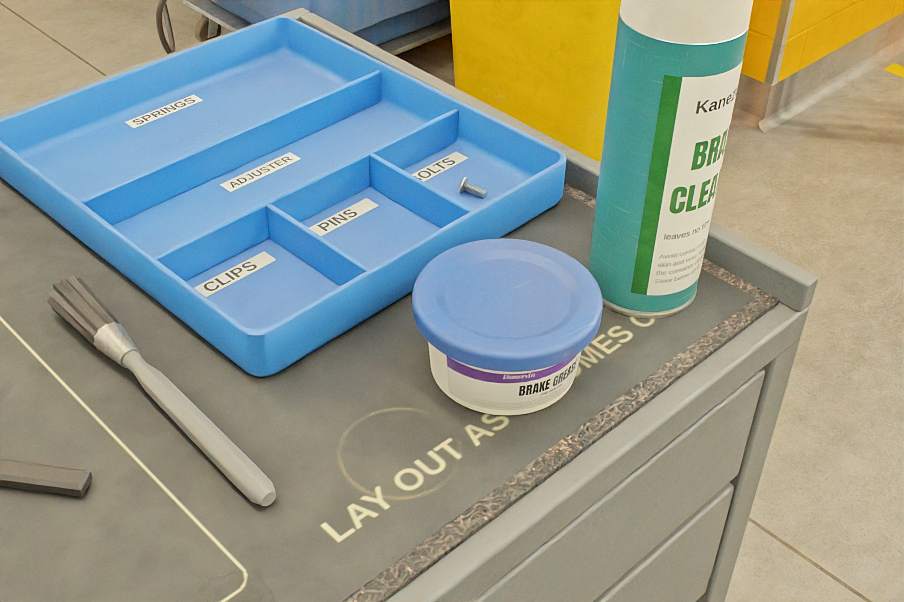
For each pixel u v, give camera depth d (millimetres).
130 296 648
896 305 1935
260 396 585
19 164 700
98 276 662
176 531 514
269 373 592
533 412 580
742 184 2230
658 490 633
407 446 559
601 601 659
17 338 617
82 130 783
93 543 507
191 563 500
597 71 2076
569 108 2122
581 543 589
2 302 641
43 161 754
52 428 564
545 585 581
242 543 509
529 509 534
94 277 661
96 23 2746
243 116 808
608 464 560
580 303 569
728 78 553
